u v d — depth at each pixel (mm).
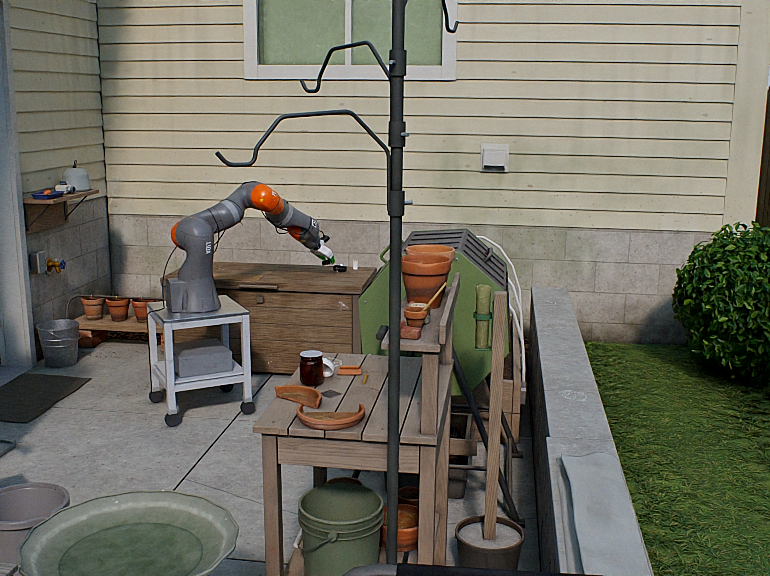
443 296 2552
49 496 2749
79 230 5439
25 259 4751
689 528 3105
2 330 4822
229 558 2878
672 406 4365
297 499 3308
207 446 3800
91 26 5456
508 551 2606
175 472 3530
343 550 2278
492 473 2636
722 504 3294
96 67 5549
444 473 2766
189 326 3951
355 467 2169
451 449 3375
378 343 3074
